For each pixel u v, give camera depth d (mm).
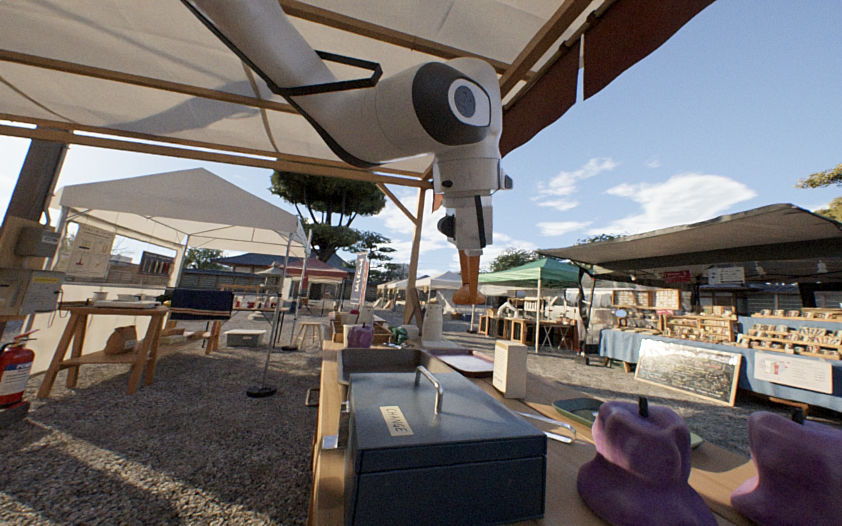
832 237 2408
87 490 1133
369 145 306
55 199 2012
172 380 2446
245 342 3974
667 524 215
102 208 2052
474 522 219
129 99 1150
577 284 7390
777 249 2695
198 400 2051
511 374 533
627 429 243
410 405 291
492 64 966
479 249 380
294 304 10263
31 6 772
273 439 1580
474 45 908
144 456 1350
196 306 2159
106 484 1157
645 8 611
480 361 812
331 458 302
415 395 322
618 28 671
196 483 1202
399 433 230
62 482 1152
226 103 1196
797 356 2451
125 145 1358
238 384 2441
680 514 217
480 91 274
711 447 380
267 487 1201
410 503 209
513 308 6454
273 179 25765
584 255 3935
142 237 2938
